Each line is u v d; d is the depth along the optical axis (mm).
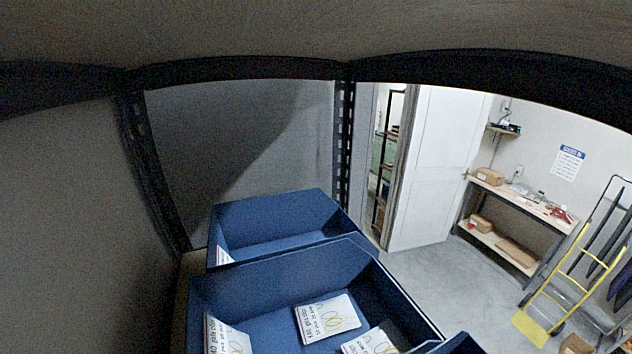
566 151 1834
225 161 451
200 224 495
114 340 165
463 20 111
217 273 257
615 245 1538
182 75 273
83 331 122
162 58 207
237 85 377
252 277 291
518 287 2197
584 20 55
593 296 1792
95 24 57
